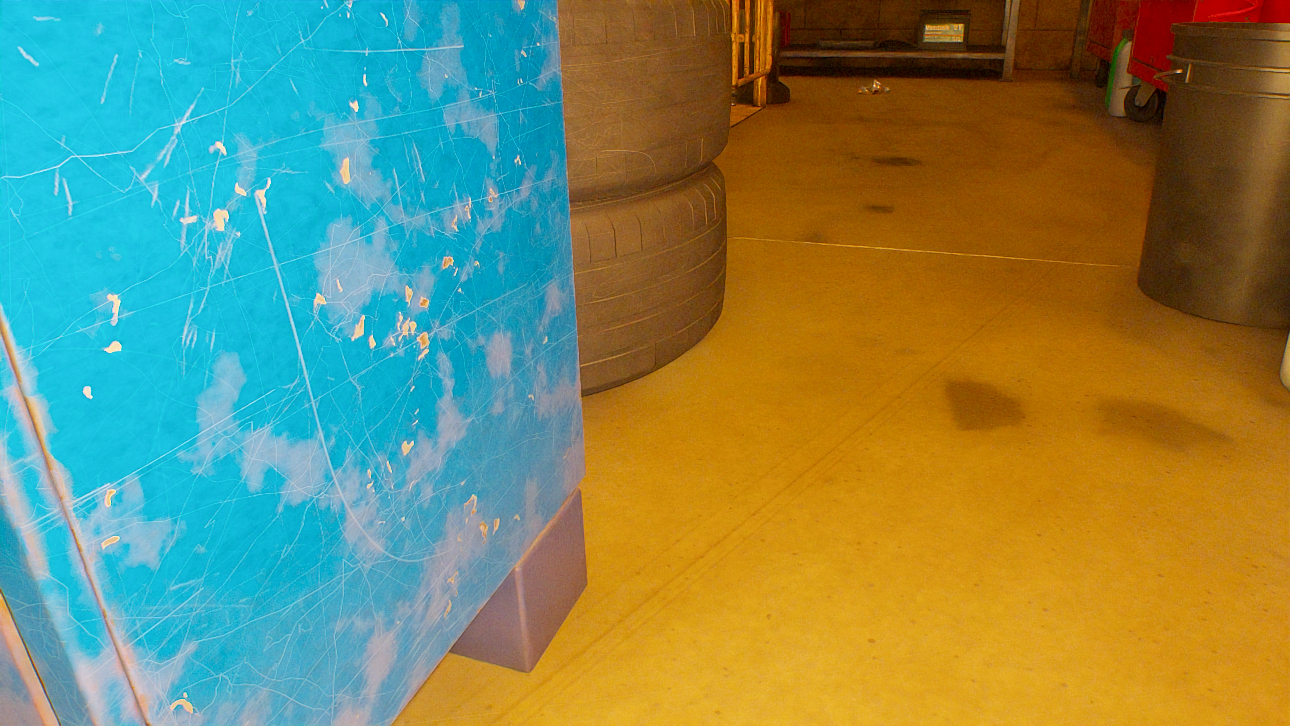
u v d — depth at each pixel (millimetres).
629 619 602
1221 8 1937
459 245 407
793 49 4309
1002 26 4330
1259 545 653
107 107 226
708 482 767
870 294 1219
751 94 3240
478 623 549
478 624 550
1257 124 982
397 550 386
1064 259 1352
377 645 378
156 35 237
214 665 286
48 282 216
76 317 224
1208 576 621
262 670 309
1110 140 2376
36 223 211
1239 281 1054
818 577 639
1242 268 1047
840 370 981
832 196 1792
